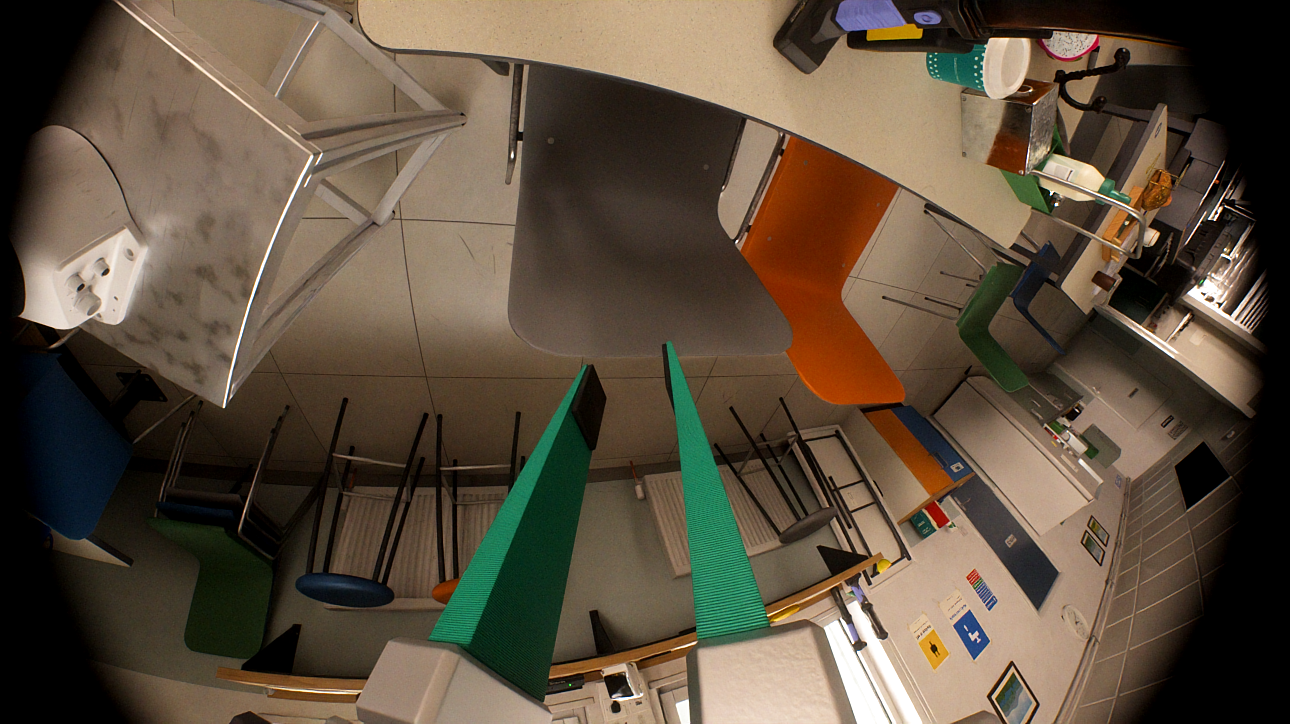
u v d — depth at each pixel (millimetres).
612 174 578
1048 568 1708
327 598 810
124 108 111
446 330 1168
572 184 567
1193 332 1885
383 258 944
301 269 870
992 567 1722
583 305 397
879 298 1673
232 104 153
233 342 263
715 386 1756
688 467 58
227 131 162
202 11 371
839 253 826
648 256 507
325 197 676
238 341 265
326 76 596
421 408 1364
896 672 1181
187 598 750
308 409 1200
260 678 557
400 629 1052
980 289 1173
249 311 256
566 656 1149
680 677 1137
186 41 122
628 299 425
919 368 2389
